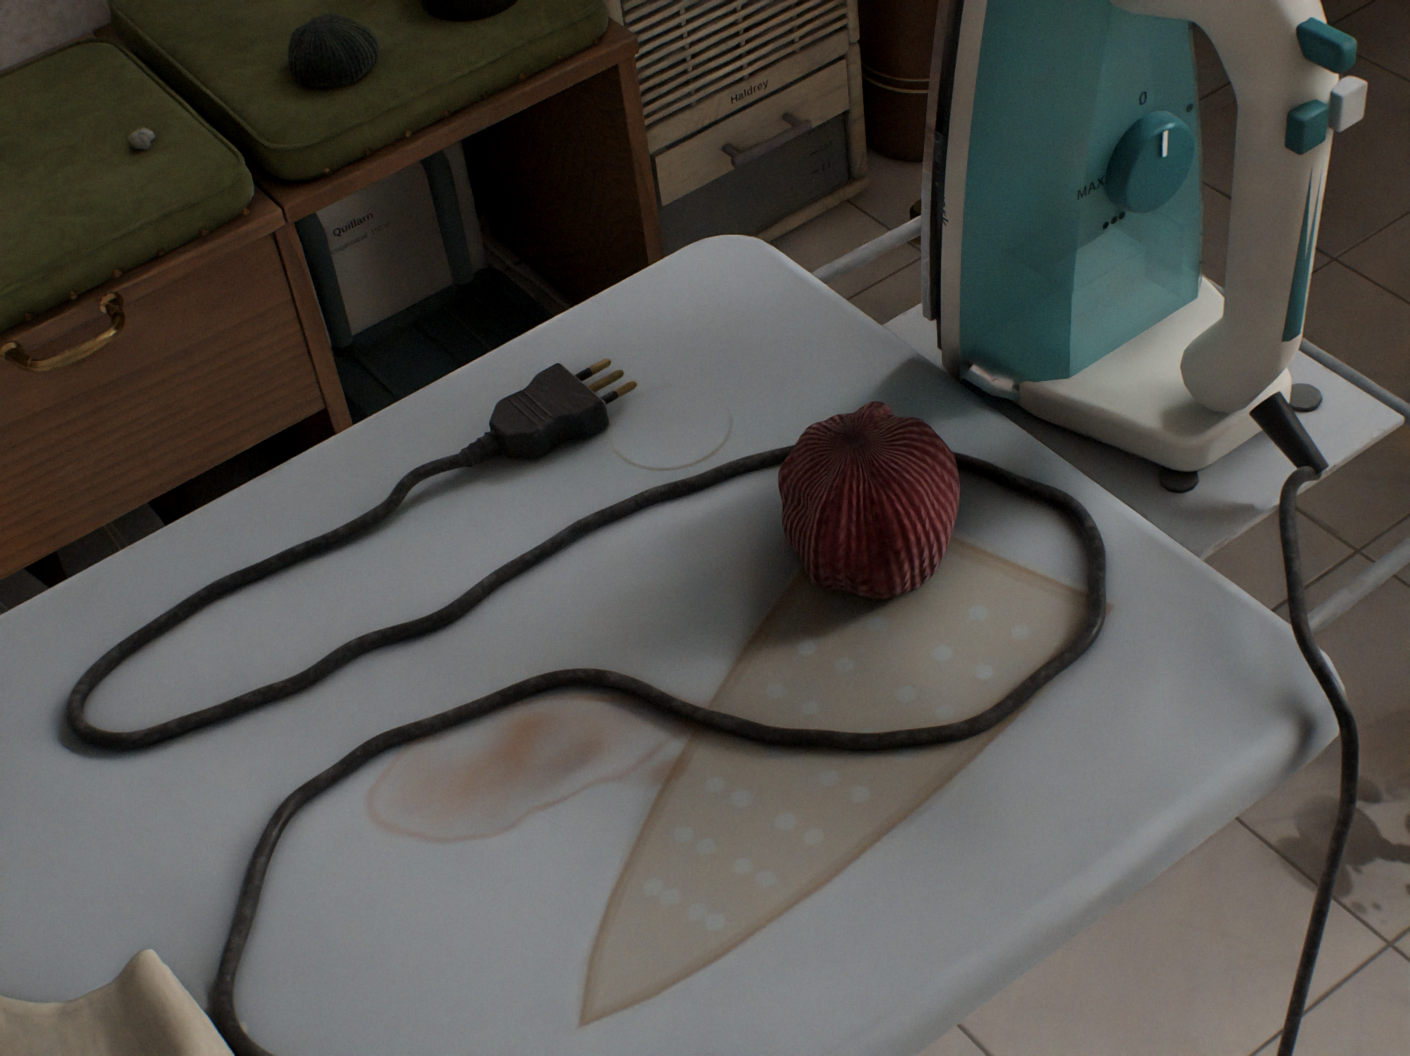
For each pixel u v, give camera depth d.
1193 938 1.765
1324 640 1.973
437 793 0.788
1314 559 2.044
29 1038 0.722
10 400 1.835
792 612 0.833
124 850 0.783
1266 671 0.790
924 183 0.880
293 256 1.932
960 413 0.903
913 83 2.474
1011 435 0.891
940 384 0.917
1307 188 0.778
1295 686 0.784
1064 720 0.783
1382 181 2.435
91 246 1.805
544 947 0.736
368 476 0.911
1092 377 0.899
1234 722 0.775
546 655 0.830
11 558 1.919
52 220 1.830
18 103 1.965
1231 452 0.893
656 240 2.193
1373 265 2.335
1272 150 0.767
